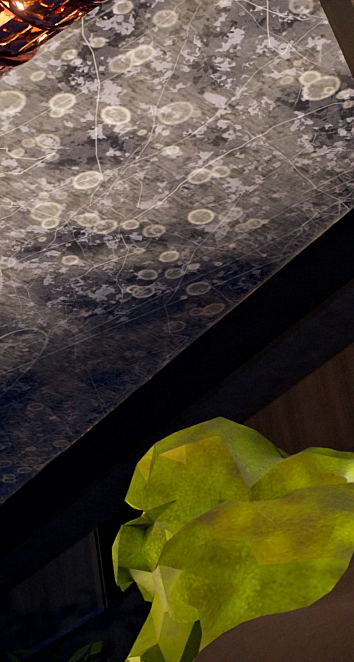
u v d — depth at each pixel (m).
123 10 0.273
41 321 0.389
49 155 0.315
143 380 0.436
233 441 0.218
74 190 0.330
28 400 0.436
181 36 0.283
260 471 0.215
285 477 0.204
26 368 0.415
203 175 0.333
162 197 0.339
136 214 0.345
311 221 0.361
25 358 0.409
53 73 0.288
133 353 0.417
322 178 0.343
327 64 0.300
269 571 0.161
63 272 0.365
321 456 0.206
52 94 0.294
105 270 0.368
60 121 0.304
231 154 0.327
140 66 0.290
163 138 0.316
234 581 0.164
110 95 0.298
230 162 0.330
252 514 0.173
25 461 0.483
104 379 0.431
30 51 0.230
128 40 0.282
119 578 0.248
